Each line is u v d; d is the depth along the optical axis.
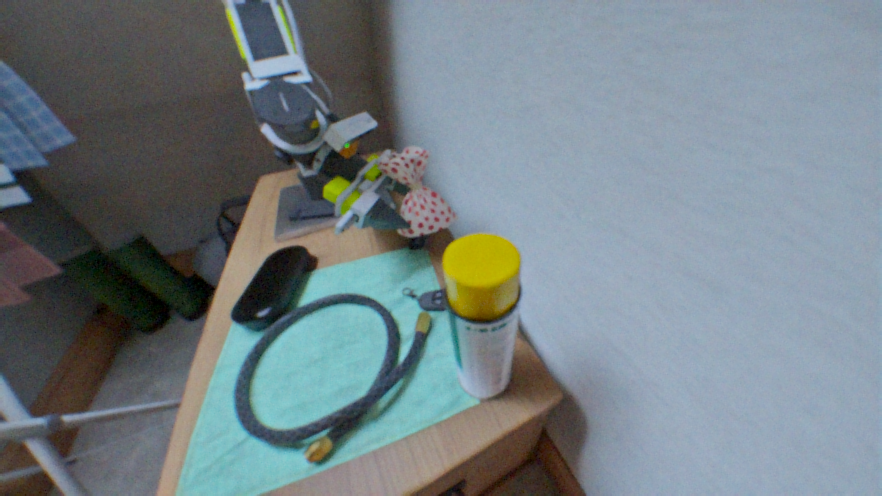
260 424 0.255
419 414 0.280
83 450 0.584
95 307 0.811
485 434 0.266
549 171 0.276
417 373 0.316
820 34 0.091
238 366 0.318
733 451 0.178
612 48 0.172
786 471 0.147
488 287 0.177
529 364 0.324
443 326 0.368
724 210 0.144
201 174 0.969
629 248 0.214
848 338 0.109
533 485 0.584
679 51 0.138
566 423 0.450
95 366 0.733
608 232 0.229
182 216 1.005
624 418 0.291
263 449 0.250
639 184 0.188
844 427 0.116
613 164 0.202
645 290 0.212
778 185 0.119
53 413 0.577
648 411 0.251
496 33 0.279
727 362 0.167
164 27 0.605
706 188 0.149
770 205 0.124
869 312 0.100
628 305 0.234
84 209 0.833
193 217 1.026
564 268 0.308
